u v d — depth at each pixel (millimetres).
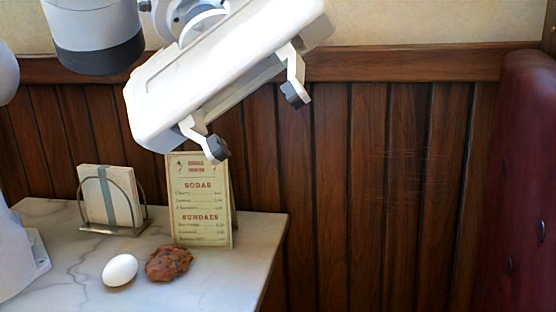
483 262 720
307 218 895
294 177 868
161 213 909
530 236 505
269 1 381
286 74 777
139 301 670
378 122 790
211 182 758
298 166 857
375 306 935
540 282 470
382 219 858
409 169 809
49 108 940
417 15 715
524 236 525
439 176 800
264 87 814
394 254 879
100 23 459
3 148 1009
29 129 973
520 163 547
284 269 955
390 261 887
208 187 760
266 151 861
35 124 965
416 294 903
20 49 908
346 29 748
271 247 775
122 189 808
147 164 935
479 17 696
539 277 473
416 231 851
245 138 863
